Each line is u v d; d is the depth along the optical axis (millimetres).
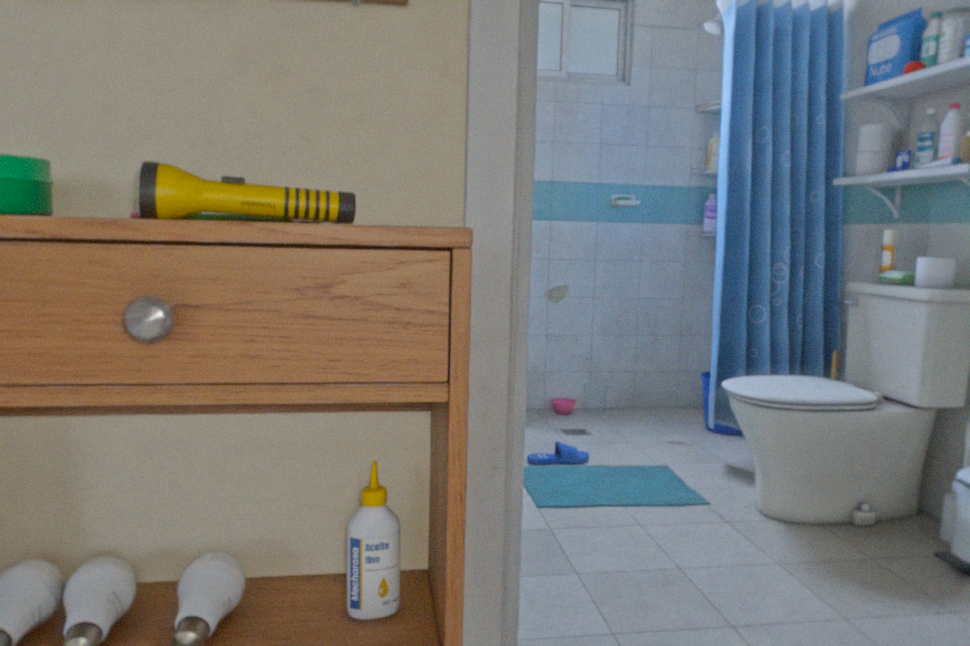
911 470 2388
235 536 746
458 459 583
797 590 1905
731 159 2908
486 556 778
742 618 1757
